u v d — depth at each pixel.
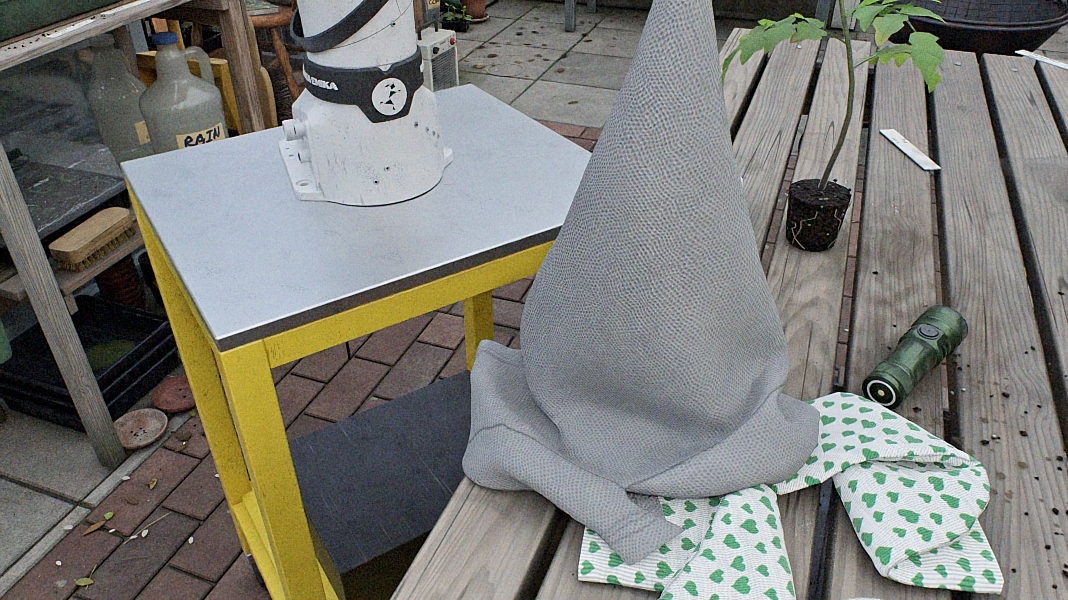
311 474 1.128
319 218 0.827
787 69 1.066
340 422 1.214
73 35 1.295
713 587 0.386
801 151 0.853
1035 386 0.541
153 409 1.685
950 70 1.062
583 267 0.433
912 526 0.415
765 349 0.459
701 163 0.388
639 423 0.475
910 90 1.001
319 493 1.099
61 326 1.390
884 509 0.425
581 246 0.430
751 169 0.817
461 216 0.828
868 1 0.577
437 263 0.754
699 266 0.410
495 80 3.380
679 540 0.427
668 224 0.400
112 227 1.461
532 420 0.509
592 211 0.417
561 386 0.487
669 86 0.375
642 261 0.410
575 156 0.946
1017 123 0.914
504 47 3.738
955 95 0.986
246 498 1.224
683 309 0.419
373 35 0.768
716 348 0.433
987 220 0.729
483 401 0.490
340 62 0.779
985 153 0.847
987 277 0.651
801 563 0.426
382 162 0.833
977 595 0.408
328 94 0.798
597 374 0.462
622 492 0.428
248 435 0.725
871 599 0.406
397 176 0.845
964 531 0.413
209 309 0.695
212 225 0.816
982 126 0.907
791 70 1.063
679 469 0.430
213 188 0.884
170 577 1.369
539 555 0.438
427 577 0.420
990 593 0.409
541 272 0.475
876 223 0.725
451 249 0.774
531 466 0.440
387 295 0.736
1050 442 0.497
